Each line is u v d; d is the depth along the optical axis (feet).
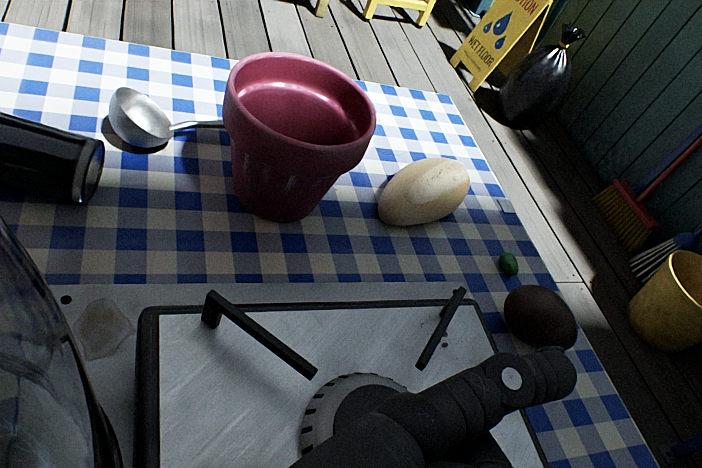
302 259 1.658
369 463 0.397
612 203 7.043
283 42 7.339
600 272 6.238
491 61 8.023
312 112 1.778
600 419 1.630
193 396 0.992
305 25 7.904
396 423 0.437
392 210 1.848
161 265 1.472
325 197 1.887
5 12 5.790
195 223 1.610
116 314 1.317
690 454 4.846
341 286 1.621
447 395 0.474
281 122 1.802
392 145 2.247
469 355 1.281
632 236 6.732
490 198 2.231
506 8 7.897
